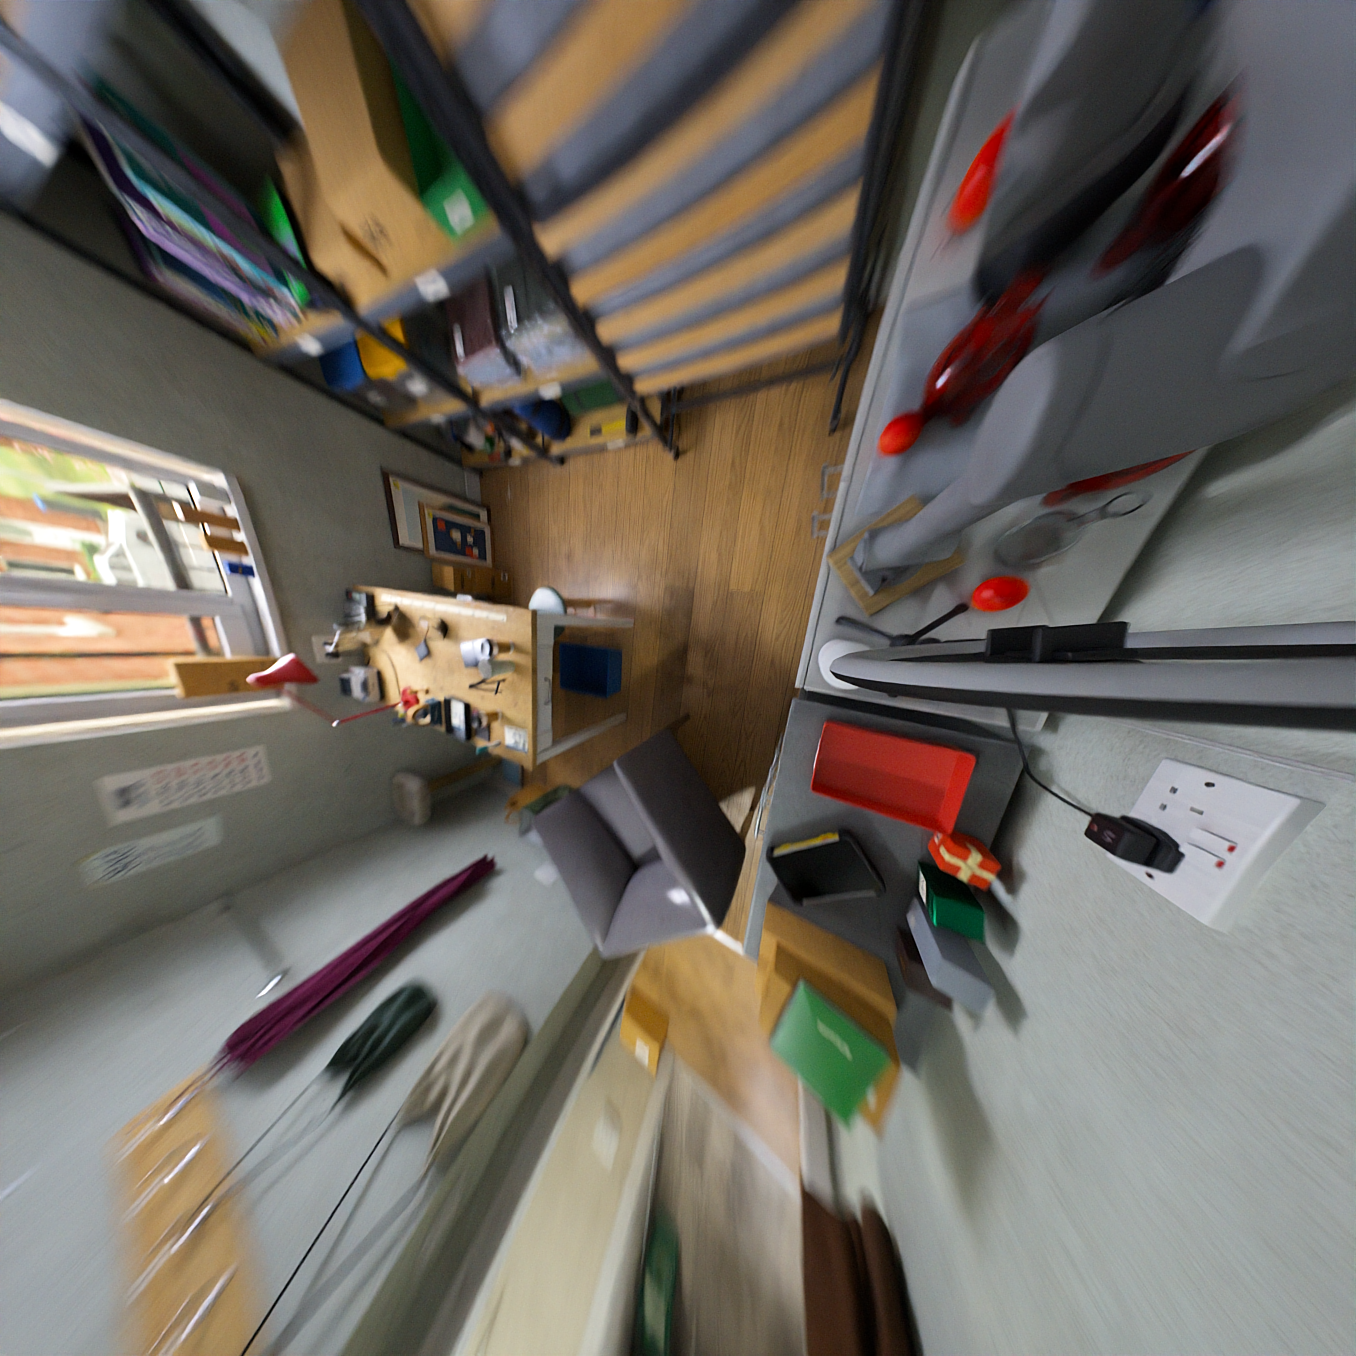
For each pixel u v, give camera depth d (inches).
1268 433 16.37
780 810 29.64
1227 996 13.39
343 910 62.58
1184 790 14.51
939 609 21.87
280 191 41.08
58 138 47.84
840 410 44.74
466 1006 49.88
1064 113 10.33
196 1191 38.69
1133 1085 15.59
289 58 32.72
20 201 46.86
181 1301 34.84
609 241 29.54
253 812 64.75
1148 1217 15.44
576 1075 50.53
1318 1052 12.02
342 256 37.91
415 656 61.69
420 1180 37.57
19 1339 35.40
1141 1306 15.93
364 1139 40.36
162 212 40.79
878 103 22.22
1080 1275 17.85
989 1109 22.24
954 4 28.85
